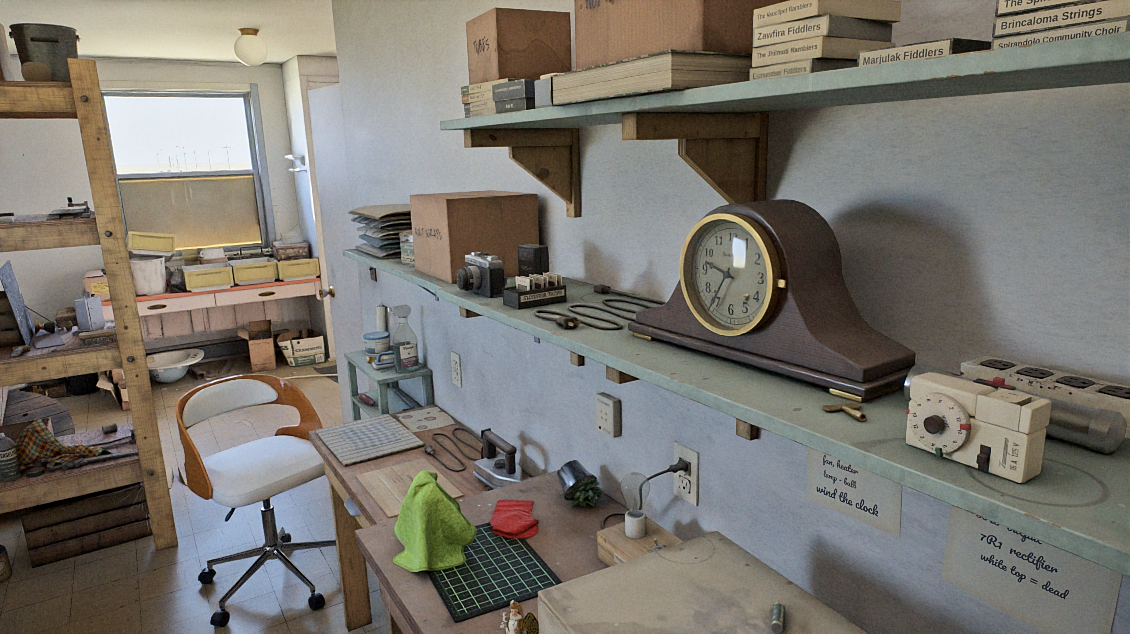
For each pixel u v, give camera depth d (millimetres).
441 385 2608
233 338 6137
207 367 5938
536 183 1808
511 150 1541
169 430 4565
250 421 4681
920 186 949
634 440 1605
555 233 1765
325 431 2405
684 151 1079
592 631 931
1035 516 561
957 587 988
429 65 2273
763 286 908
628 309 1304
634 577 1046
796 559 1238
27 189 5243
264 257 5978
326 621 2638
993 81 650
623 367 1011
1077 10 571
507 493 1741
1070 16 576
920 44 681
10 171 5172
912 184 958
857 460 695
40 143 5234
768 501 1275
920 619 1045
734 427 1321
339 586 2851
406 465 2141
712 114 1081
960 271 920
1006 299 876
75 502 3086
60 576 2977
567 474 1663
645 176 1434
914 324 985
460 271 1482
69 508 3078
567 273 1744
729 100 815
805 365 874
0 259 5233
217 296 5509
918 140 942
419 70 2348
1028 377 776
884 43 831
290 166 6172
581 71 1031
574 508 1658
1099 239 784
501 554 1472
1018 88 751
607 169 1541
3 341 2948
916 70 624
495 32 1357
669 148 1361
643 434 1572
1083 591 849
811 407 806
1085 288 802
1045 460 657
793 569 1247
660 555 1101
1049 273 831
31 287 5362
